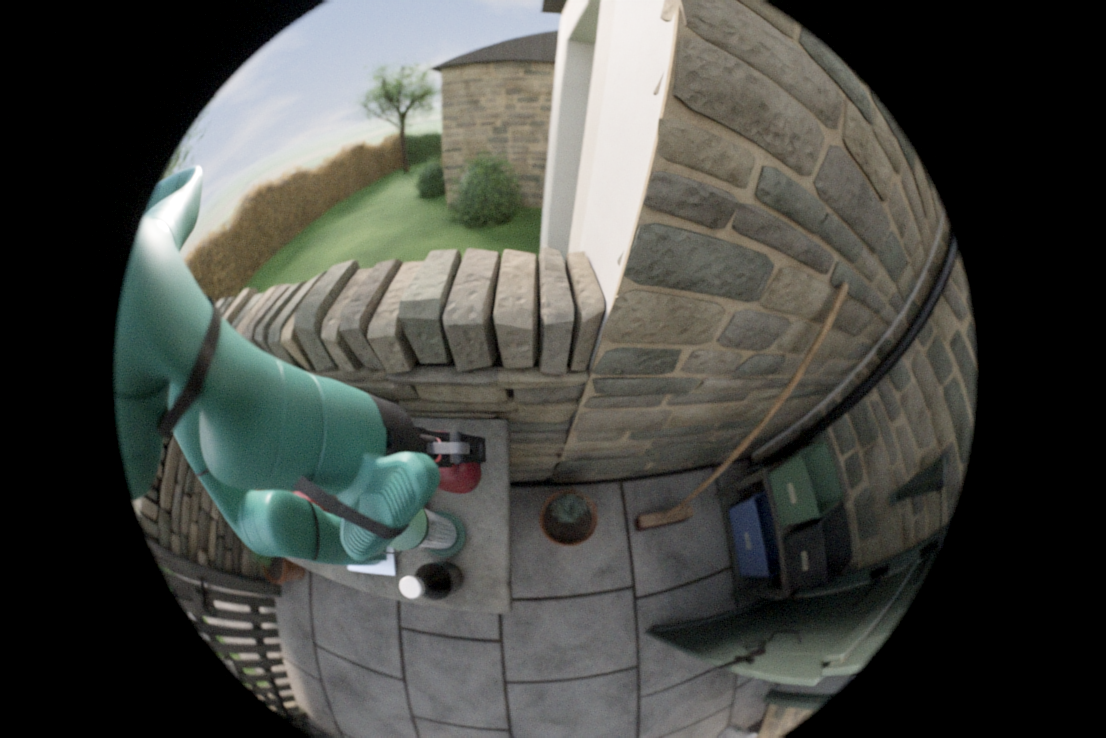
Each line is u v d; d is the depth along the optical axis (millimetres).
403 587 248
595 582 993
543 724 443
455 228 2985
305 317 412
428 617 805
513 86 2039
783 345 509
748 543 926
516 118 2454
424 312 435
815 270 324
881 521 316
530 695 580
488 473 559
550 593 954
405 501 117
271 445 67
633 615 877
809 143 136
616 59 232
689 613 850
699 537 1118
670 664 662
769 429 1041
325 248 2809
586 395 649
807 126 113
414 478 119
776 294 381
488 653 728
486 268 519
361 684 410
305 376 101
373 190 5007
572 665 708
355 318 424
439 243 2703
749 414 833
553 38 1366
